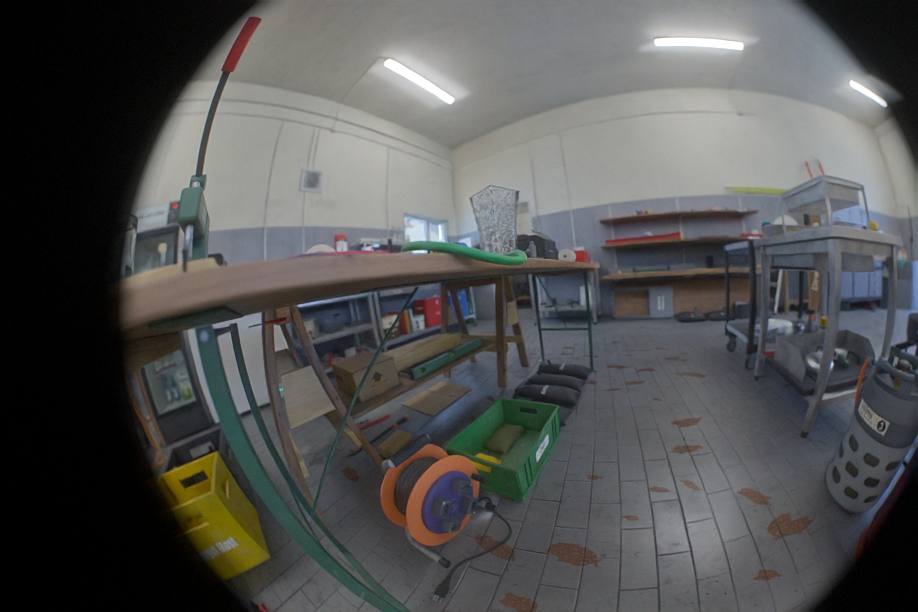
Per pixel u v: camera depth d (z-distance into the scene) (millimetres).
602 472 712
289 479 276
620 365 1659
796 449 425
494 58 1902
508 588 312
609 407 1143
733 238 2120
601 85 2514
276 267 117
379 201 2816
